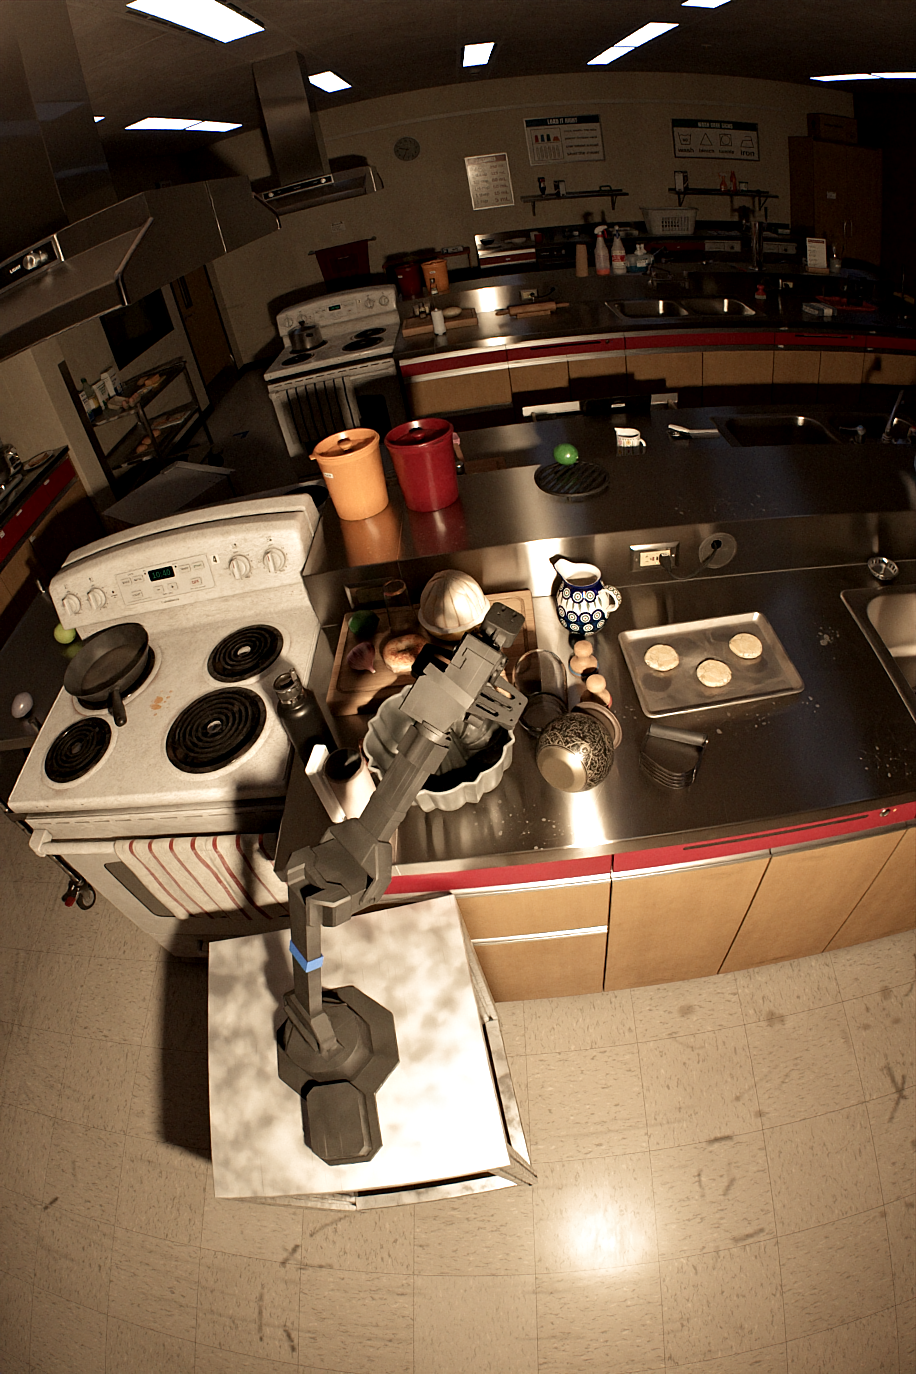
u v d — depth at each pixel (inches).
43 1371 35.27
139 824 52.10
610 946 53.80
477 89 183.86
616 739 43.23
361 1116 32.72
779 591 53.34
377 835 28.84
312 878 28.32
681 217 214.15
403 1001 39.48
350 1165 32.11
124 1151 58.11
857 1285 37.03
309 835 43.77
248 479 176.01
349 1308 44.98
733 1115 53.86
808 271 125.60
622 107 186.68
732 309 127.28
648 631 51.65
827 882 47.78
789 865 45.07
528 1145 55.96
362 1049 35.38
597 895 46.65
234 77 99.28
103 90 72.80
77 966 76.83
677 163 202.41
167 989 73.52
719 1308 39.73
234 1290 46.37
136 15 46.22
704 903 48.64
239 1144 33.43
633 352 121.06
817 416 77.27
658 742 44.47
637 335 117.77
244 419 217.41
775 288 127.24
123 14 43.97
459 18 88.07
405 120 192.60
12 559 112.49
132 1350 39.76
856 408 78.59
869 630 48.19
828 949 59.50
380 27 86.74
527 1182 51.12
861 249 199.85
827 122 166.04
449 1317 43.69
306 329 133.07
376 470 58.60
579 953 54.63
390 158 205.07
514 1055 63.18
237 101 127.09
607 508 55.68
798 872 46.02
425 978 40.43
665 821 40.03
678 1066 58.95
